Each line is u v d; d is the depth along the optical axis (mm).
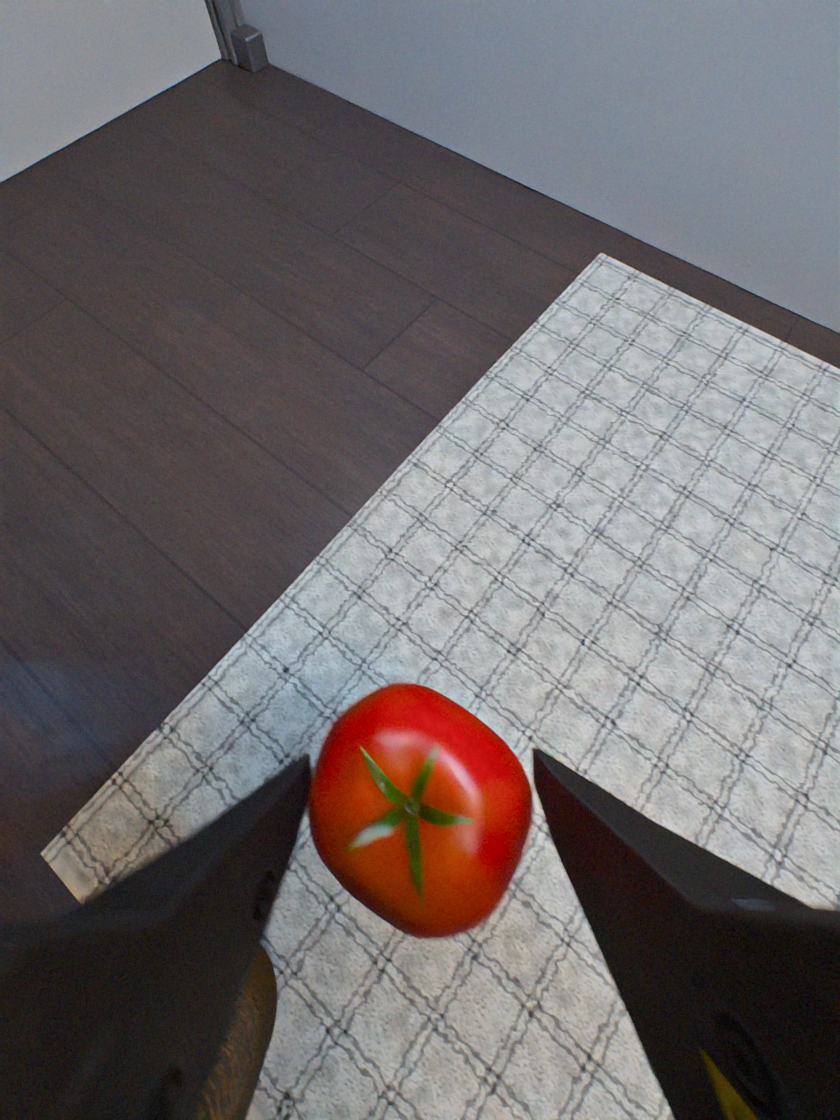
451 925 85
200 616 263
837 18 236
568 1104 183
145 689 248
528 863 214
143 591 268
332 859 92
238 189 407
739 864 213
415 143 431
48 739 239
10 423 314
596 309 345
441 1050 189
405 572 268
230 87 469
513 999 195
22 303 356
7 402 321
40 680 250
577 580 265
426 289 360
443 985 197
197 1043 62
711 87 284
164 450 305
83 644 257
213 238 383
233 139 435
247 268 370
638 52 293
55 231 388
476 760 95
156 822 221
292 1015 194
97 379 328
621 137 333
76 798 228
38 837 222
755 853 215
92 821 221
